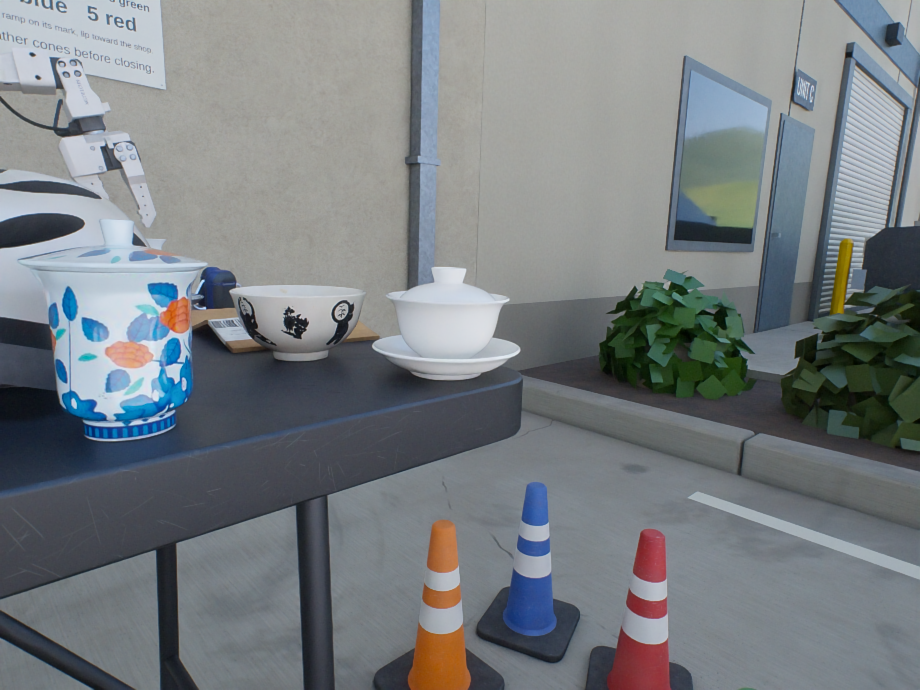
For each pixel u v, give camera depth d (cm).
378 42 250.0
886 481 186.7
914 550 168.6
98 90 183.6
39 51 56.7
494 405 41.7
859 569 157.2
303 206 236.8
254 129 218.7
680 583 147.2
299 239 237.7
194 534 27.8
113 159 62.4
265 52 217.5
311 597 45.6
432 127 265.6
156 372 27.7
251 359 47.6
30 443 27.5
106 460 25.7
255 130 219.0
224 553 154.4
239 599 135.2
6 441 27.7
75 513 24.2
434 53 260.4
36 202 34.1
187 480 27.2
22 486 23.0
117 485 25.1
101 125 61.5
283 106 225.1
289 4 221.2
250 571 146.5
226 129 211.7
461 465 220.0
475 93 292.7
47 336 31.6
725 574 152.1
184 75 199.8
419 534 167.2
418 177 265.9
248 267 224.6
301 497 31.6
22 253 31.4
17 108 170.9
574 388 287.8
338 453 32.8
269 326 44.2
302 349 46.1
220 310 67.5
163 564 76.1
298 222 236.3
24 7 168.6
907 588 149.3
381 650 119.8
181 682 75.1
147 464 25.9
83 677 53.1
